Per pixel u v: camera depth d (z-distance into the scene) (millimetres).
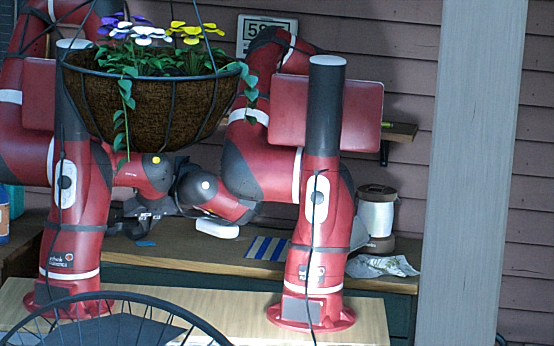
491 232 2187
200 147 3762
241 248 3518
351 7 3646
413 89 3678
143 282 3410
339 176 2937
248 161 2923
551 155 3697
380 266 3427
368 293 3376
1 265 3360
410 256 3583
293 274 2894
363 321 2971
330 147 2855
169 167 3114
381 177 3739
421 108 3694
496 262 2197
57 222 2812
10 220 3688
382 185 3610
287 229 3723
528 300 3780
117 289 3026
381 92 2883
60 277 2822
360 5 3644
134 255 3384
